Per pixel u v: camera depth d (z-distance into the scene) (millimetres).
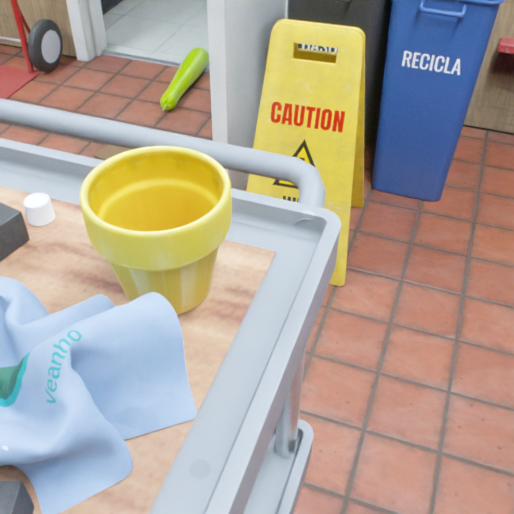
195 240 409
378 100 2136
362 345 1517
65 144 2158
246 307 482
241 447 372
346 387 1426
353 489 1246
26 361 361
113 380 380
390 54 1674
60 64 2609
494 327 1565
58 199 584
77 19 2515
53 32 2488
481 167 2087
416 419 1366
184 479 381
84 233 544
